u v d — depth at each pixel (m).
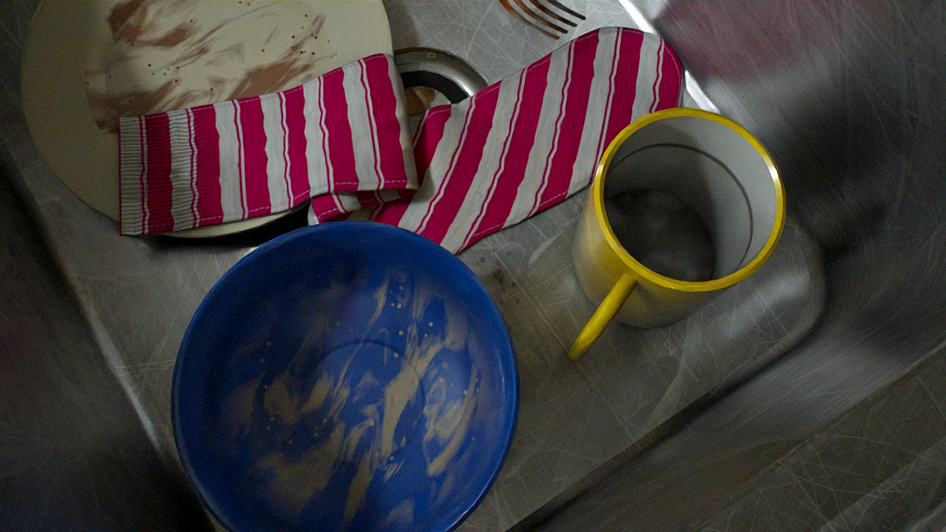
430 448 0.413
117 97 0.465
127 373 0.432
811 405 0.300
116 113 0.462
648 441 0.427
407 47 0.480
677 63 0.475
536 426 0.430
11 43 0.478
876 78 0.358
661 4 0.467
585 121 0.468
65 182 0.440
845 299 0.425
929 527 0.256
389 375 0.428
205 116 0.461
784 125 0.428
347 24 0.469
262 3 0.481
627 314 0.419
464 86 0.475
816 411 0.288
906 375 0.267
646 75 0.476
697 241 0.448
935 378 0.265
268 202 0.438
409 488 0.405
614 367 0.438
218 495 0.361
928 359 0.269
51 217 0.453
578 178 0.460
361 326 0.429
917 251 0.373
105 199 0.439
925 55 0.330
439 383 0.422
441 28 0.484
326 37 0.472
